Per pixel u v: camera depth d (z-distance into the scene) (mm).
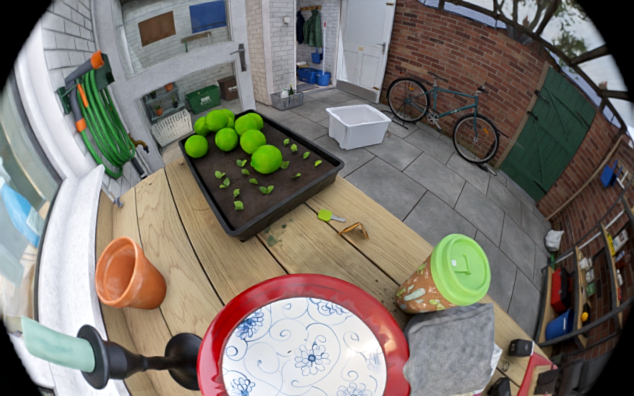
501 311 214
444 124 2266
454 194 1556
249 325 193
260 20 1593
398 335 170
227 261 288
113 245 186
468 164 1916
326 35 2698
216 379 135
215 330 169
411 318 226
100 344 50
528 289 874
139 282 169
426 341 152
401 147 1988
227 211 298
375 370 161
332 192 390
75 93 158
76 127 217
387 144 2004
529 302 797
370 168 1714
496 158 1843
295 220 345
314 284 215
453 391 102
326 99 2810
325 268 289
